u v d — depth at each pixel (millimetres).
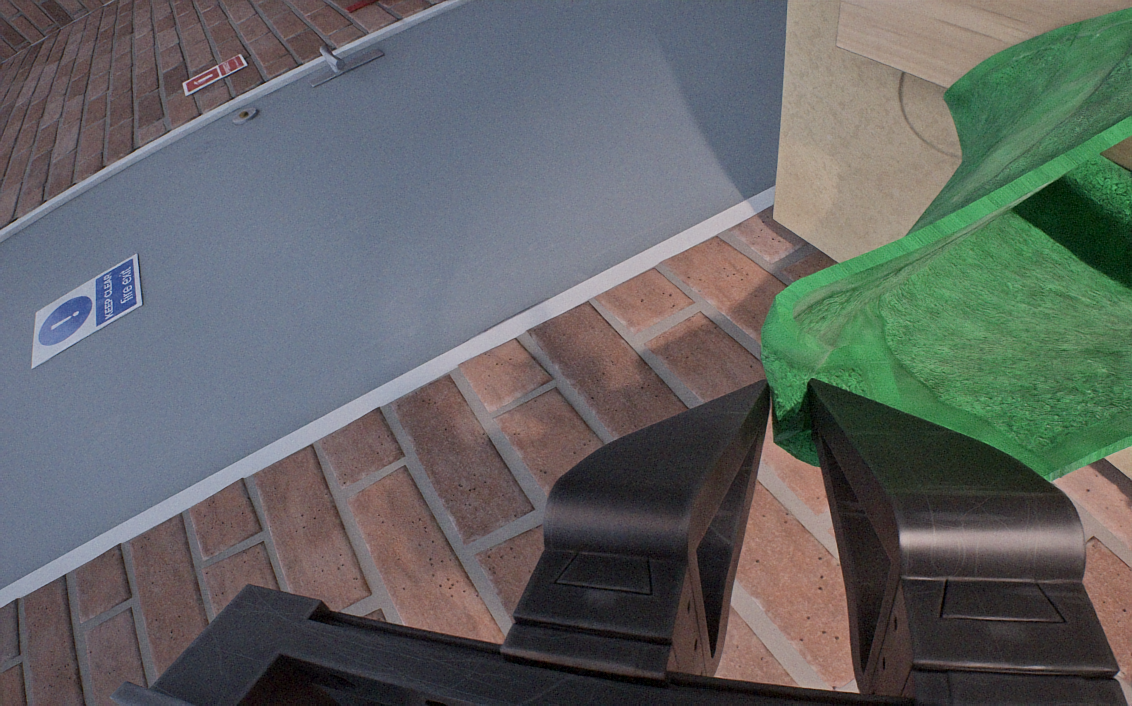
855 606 88
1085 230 227
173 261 778
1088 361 145
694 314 503
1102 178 187
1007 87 193
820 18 302
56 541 544
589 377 489
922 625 54
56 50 1821
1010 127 172
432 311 600
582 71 809
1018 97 184
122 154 1017
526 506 437
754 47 752
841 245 439
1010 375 145
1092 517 338
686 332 493
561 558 74
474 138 769
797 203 452
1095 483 346
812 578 361
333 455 503
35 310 809
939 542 58
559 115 755
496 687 59
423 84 898
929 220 158
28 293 845
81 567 496
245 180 858
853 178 375
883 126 321
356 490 481
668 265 539
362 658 66
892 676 61
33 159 1168
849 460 87
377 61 997
